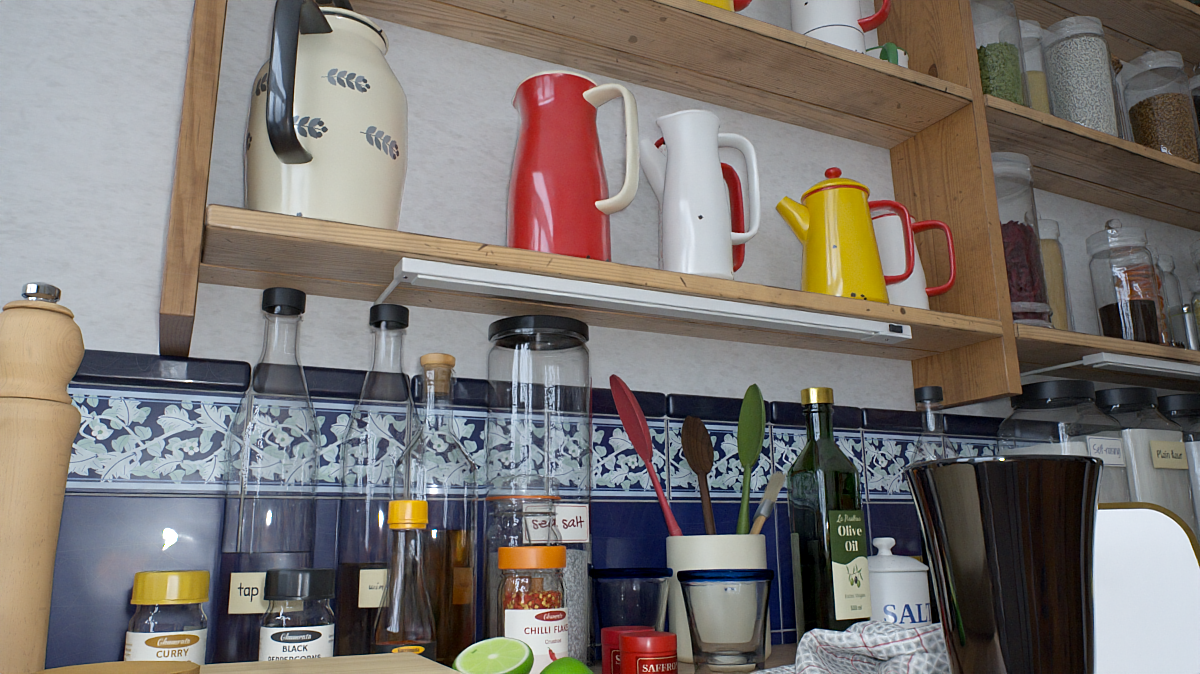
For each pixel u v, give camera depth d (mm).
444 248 758
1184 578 460
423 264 752
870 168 1266
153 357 763
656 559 957
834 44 1052
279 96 695
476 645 519
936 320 1027
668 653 703
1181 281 1594
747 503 947
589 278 821
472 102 984
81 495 721
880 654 644
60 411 507
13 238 745
